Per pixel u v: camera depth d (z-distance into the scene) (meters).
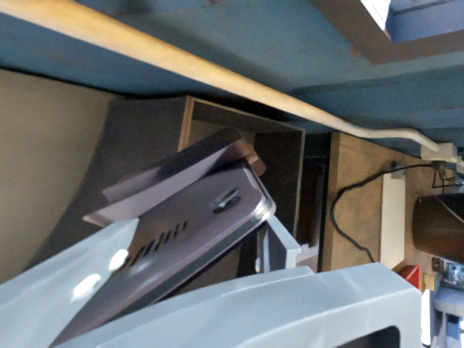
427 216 1.038
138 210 0.174
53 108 0.359
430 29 0.190
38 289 0.080
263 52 0.239
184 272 0.108
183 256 0.108
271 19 0.189
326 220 0.573
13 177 0.347
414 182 1.114
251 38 0.216
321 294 0.064
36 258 0.354
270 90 0.298
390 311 0.065
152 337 0.055
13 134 0.347
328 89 0.435
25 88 0.353
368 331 0.062
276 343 0.052
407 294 0.068
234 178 0.160
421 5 0.196
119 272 0.117
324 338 0.057
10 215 0.348
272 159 0.528
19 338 0.086
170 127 0.334
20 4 0.179
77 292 0.098
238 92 0.269
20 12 0.181
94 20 0.190
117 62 0.294
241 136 0.220
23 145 0.349
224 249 0.114
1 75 0.348
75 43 0.269
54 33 0.259
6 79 0.349
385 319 0.065
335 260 0.564
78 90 0.370
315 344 0.056
